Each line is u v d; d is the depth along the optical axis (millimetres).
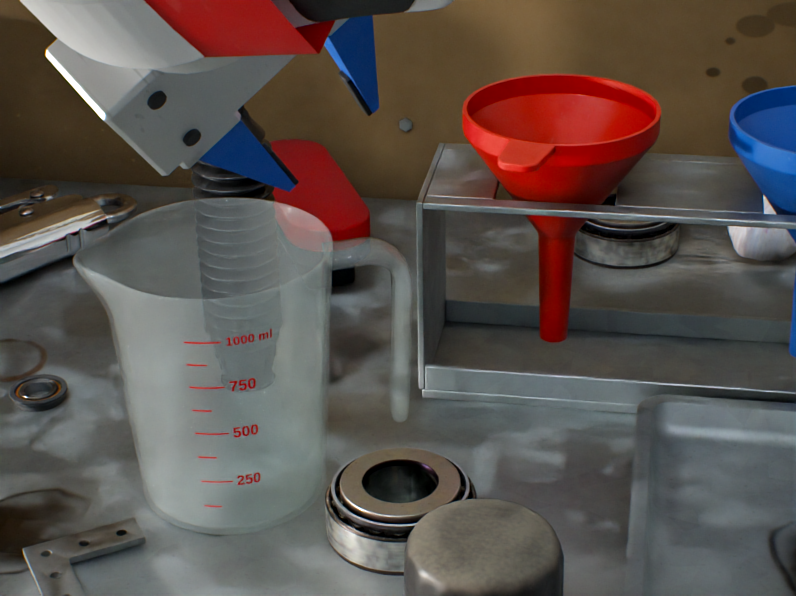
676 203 874
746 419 888
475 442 900
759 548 802
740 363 961
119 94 452
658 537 809
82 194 1214
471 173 915
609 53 1115
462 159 933
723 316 980
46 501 852
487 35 1124
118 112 452
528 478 868
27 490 865
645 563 768
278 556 810
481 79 1141
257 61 483
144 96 455
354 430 913
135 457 892
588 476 868
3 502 856
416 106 1160
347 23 521
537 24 1114
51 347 1005
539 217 897
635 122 911
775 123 911
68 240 1098
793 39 1089
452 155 939
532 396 930
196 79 467
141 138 470
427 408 933
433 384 937
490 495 854
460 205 877
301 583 790
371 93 575
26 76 1201
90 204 1115
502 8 1112
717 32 1095
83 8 387
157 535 827
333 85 1162
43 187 1158
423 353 928
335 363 981
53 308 1051
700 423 893
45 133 1222
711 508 833
